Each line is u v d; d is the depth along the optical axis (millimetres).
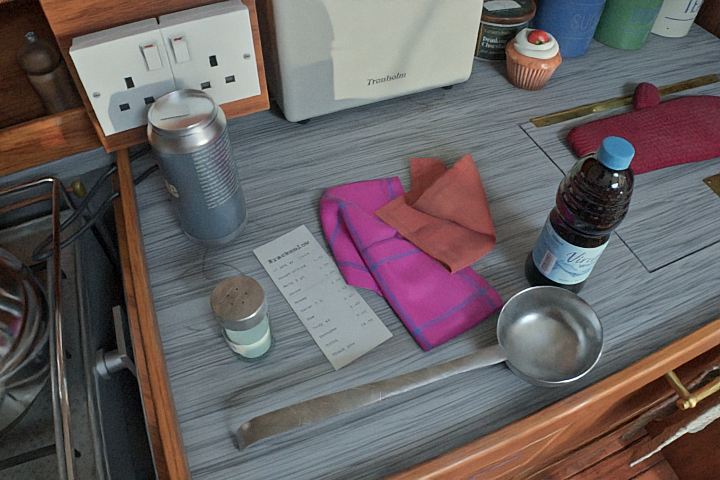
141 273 453
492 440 358
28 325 404
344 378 414
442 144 592
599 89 668
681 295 459
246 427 359
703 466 1075
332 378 414
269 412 360
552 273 429
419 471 345
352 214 483
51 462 413
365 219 479
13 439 425
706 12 781
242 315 365
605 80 683
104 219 799
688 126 580
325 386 409
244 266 484
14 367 386
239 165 571
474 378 412
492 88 664
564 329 425
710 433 1033
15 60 576
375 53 559
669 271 477
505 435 360
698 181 557
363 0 503
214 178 423
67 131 560
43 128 544
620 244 498
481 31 670
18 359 390
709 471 1061
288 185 551
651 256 488
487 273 478
